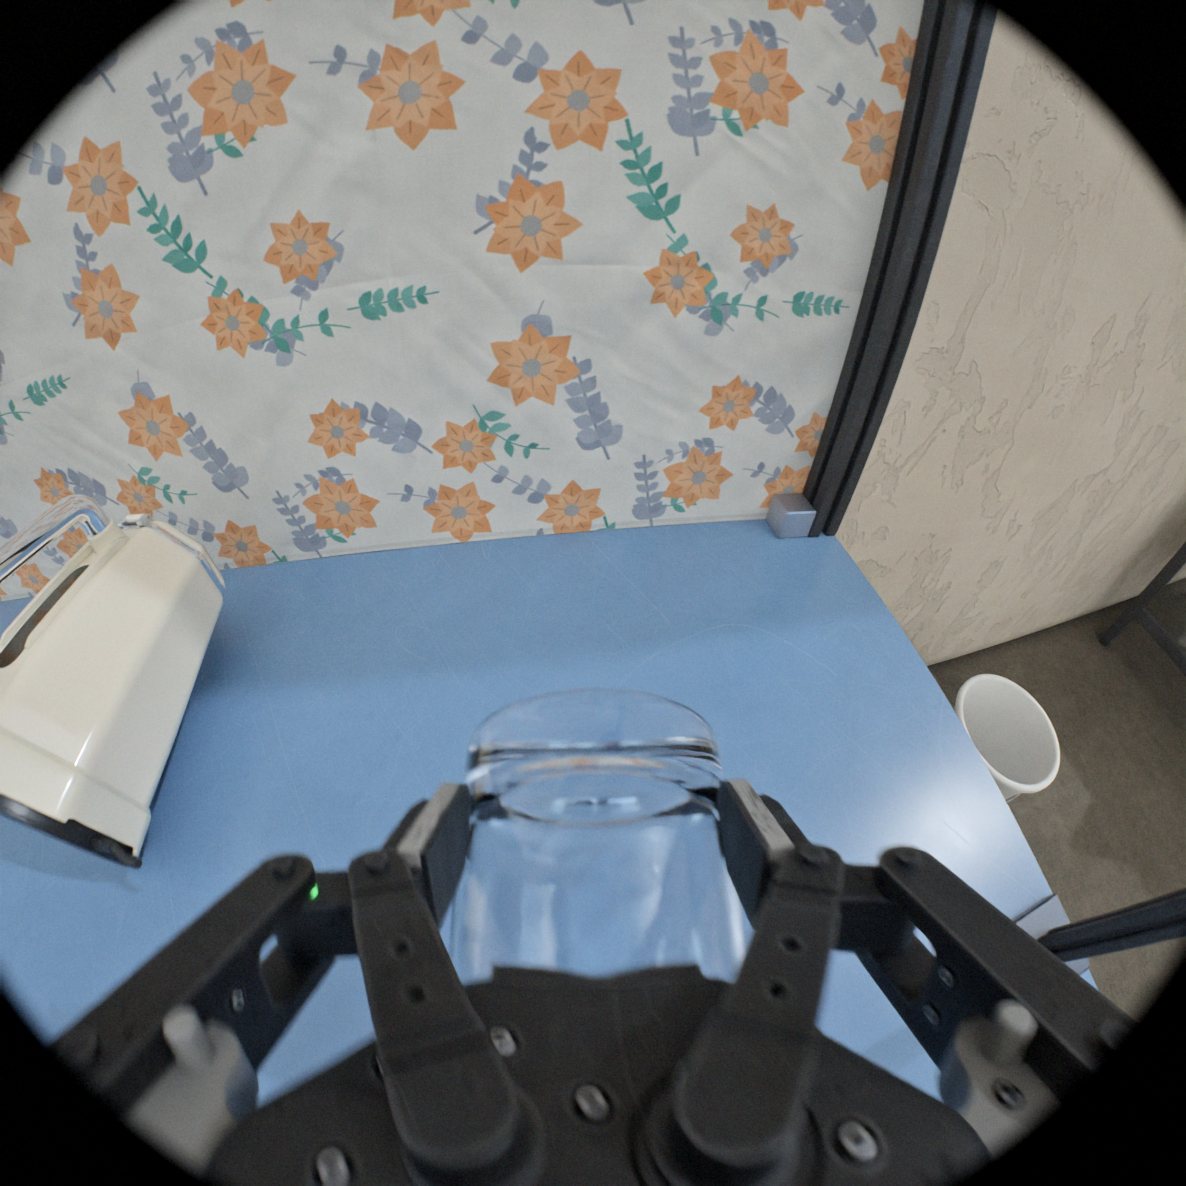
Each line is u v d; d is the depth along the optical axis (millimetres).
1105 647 1264
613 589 442
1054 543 925
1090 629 1332
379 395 361
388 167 240
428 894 87
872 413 401
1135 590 1413
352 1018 192
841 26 189
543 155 253
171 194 208
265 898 63
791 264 327
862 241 313
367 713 341
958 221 384
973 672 1213
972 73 180
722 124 246
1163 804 809
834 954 222
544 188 270
